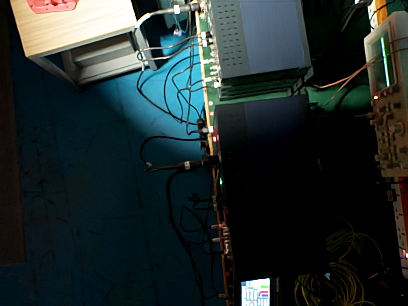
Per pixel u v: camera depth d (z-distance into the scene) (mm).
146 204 1892
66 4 1352
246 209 893
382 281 961
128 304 1866
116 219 1888
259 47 911
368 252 1185
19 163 1904
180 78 1926
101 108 1918
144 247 1881
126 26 1357
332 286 1141
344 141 1204
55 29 1357
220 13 915
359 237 1156
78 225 1887
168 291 1869
